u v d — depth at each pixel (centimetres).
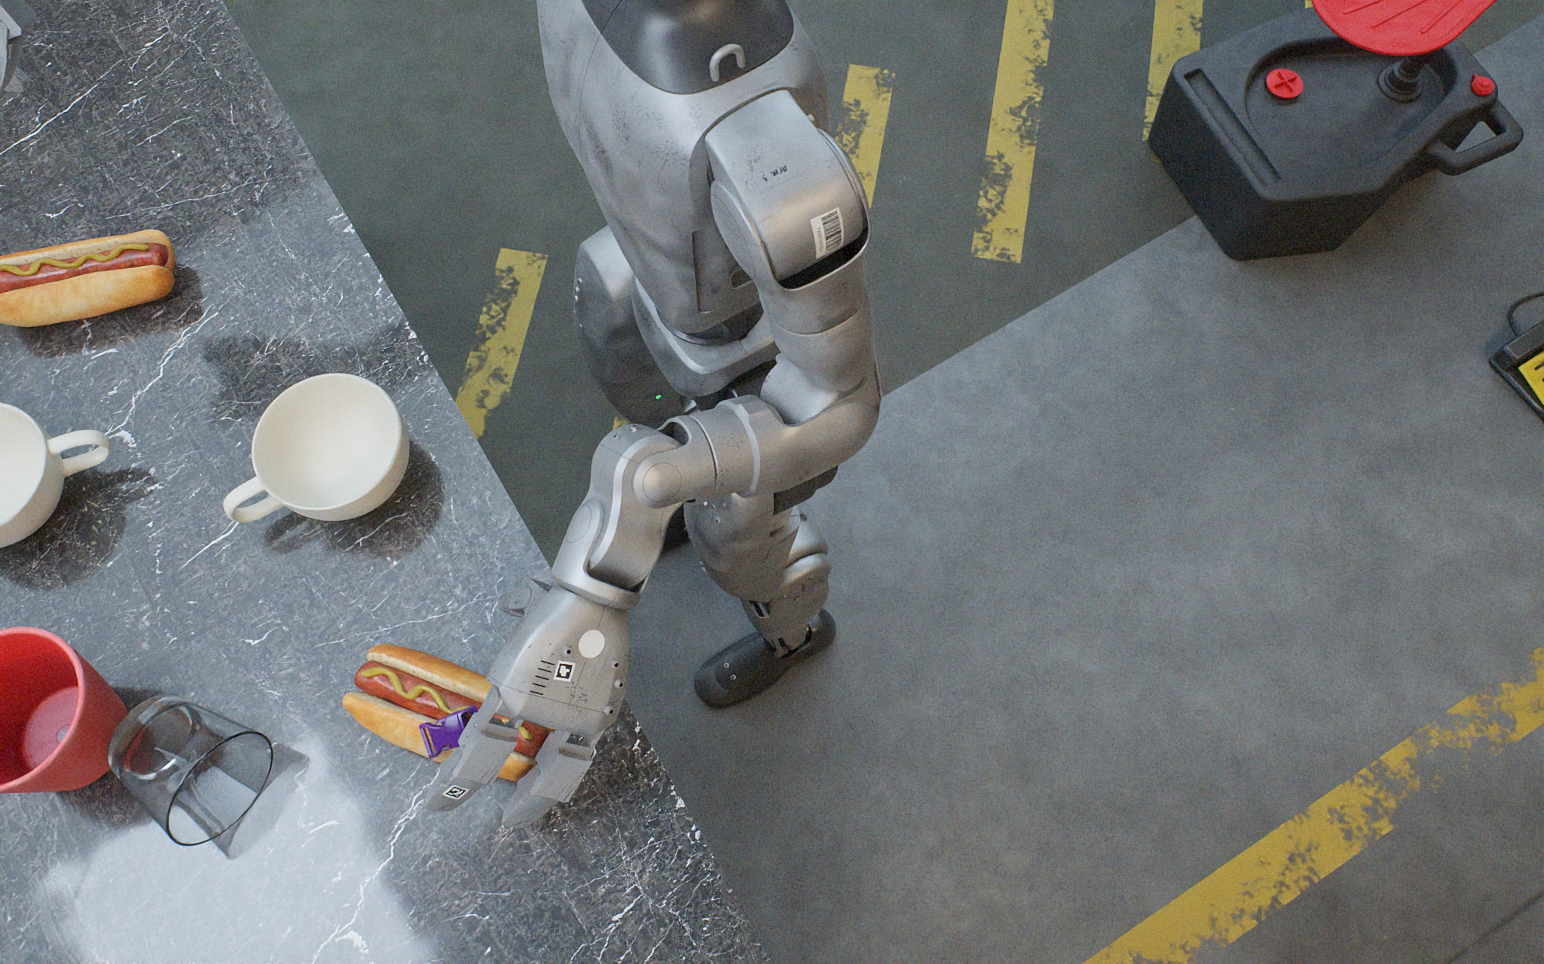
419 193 207.9
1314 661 175.7
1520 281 196.4
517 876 91.8
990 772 171.3
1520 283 196.3
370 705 92.1
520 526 101.6
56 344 108.9
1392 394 190.1
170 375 107.5
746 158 74.6
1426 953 161.8
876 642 178.2
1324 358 192.5
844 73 214.5
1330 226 191.0
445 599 99.6
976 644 177.7
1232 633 177.4
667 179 78.5
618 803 93.5
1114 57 214.1
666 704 175.8
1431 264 198.0
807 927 164.7
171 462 104.5
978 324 196.3
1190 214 202.4
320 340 108.3
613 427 191.4
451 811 93.6
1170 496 185.1
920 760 172.1
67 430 105.9
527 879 91.7
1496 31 213.8
